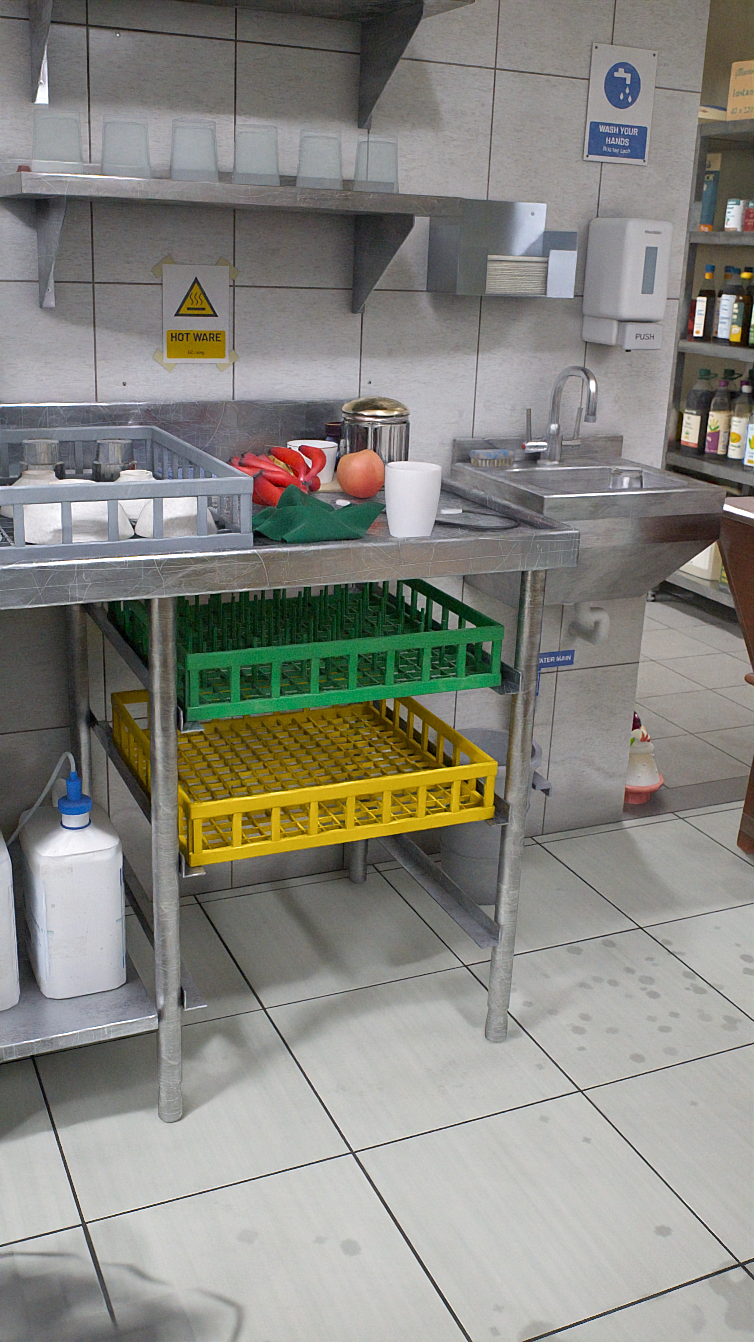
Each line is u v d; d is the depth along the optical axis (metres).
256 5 2.055
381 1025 2.175
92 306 2.141
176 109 2.097
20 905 2.116
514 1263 1.669
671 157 2.509
